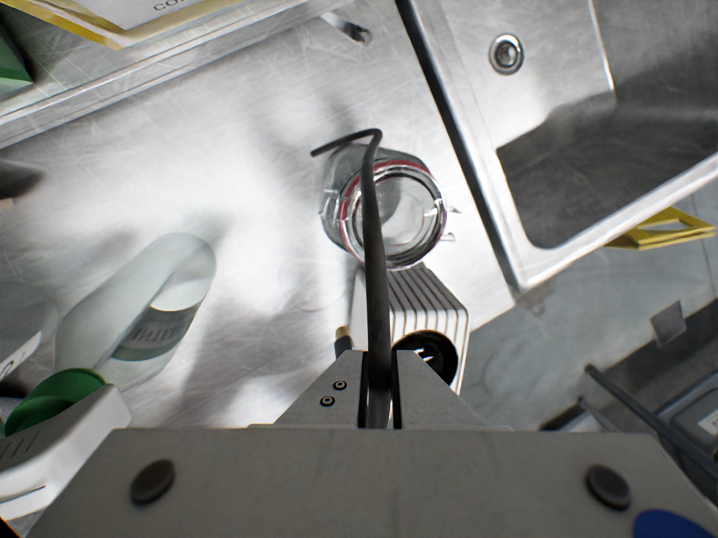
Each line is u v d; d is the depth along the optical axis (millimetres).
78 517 52
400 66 412
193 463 60
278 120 389
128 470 59
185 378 409
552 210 614
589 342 1769
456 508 53
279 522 51
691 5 624
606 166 671
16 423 174
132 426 403
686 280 1861
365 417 101
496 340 1630
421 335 369
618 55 784
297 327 432
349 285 439
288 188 403
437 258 462
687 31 647
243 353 421
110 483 57
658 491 56
